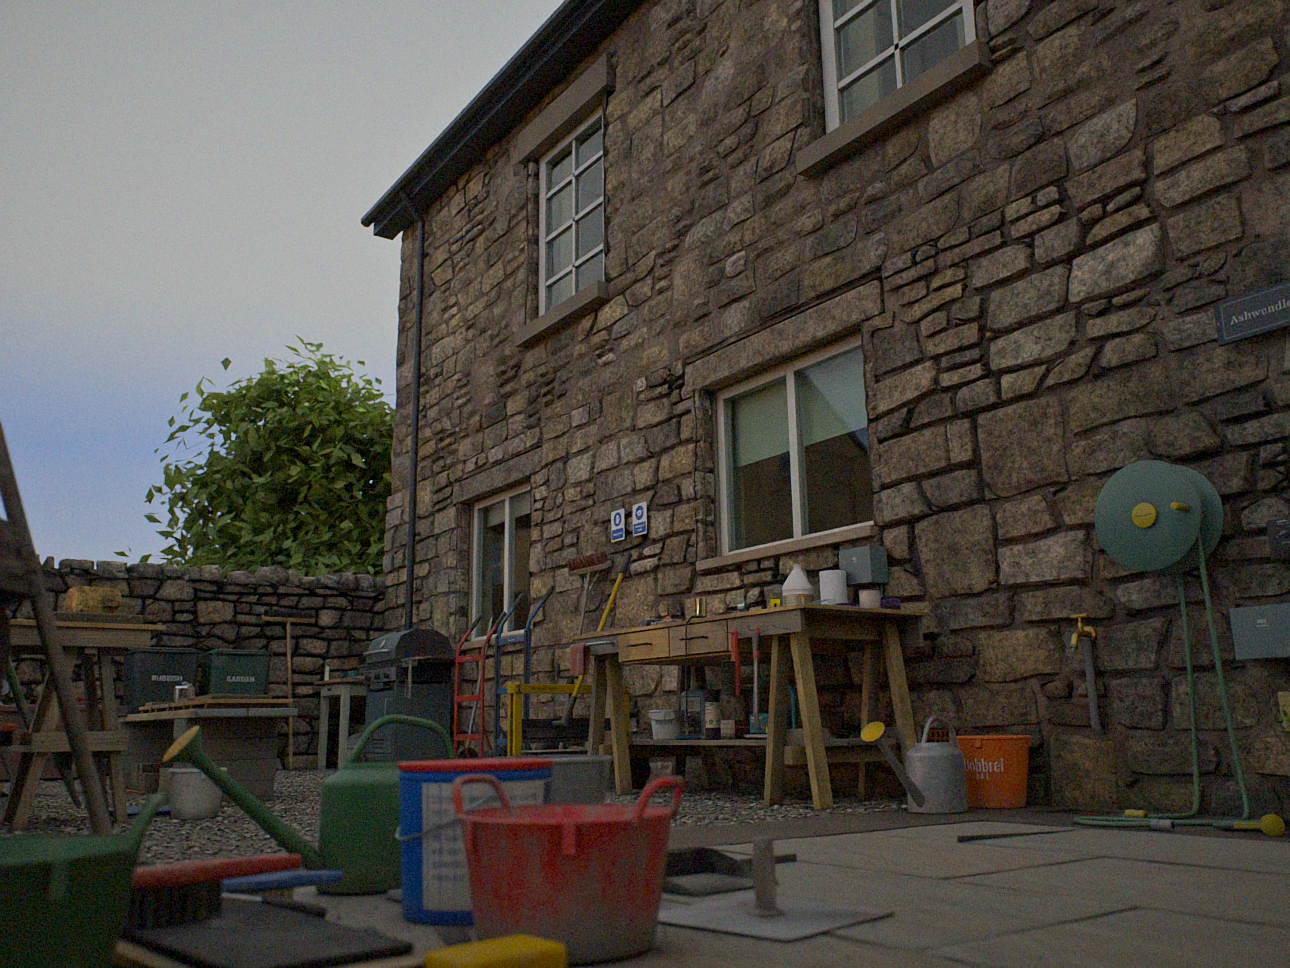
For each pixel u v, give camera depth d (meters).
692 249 6.690
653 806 1.769
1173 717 3.867
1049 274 4.493
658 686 6.456
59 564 8.746
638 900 1.561
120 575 8.877
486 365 8.937
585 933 1.513
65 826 3.950
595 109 8.031
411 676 8.060
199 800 4.155
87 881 1.195
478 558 8.968
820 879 2.331
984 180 4.845
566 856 1.516
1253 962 1.476
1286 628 3.449
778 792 4.424
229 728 5.205
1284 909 1.878
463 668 8.641
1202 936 1.662
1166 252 4.096
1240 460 3.760
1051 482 4.384
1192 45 4.083
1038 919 1.824
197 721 5.125
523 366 8.373
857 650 4.968
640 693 6.566
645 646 5.143
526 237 8.573
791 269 5.888
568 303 7.711
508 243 8.887
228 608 9.342
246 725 5.254
